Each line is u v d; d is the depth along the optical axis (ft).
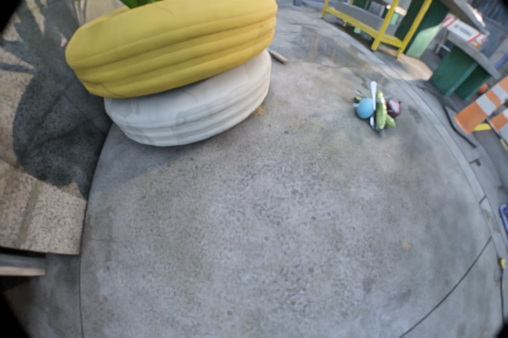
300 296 0.830
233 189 1.174
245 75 1.111
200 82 0.975
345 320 0.733
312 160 1.337
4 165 0.317
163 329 0.646
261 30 0.820
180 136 1.114
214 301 0.789
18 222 0.362
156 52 0.569
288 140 1.427
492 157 1.710
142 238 0.934
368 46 3.331
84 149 1.034
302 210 1.122
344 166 1.326
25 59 0.362
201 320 0.716
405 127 1.692
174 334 0.641
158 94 0.913
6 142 0.330
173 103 0.929
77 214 0.862
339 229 1.058
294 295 0.833
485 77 1.950
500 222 0.997
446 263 0.858
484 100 1.320
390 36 2.929
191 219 1.043
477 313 0.519
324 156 1.365
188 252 0.930
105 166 1.185
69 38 0.684
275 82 1.881
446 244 0.950
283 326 0.728
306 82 1.935
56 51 0.597
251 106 1.328
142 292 0.749
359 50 2.980
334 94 1.853
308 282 0.876
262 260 0.942
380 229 1.055
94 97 1.145
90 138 1.115
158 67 0.630
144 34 0.482
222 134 1.422
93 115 1.150
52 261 0.670
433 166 1.408
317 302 0.807
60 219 0.687
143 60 0.572
